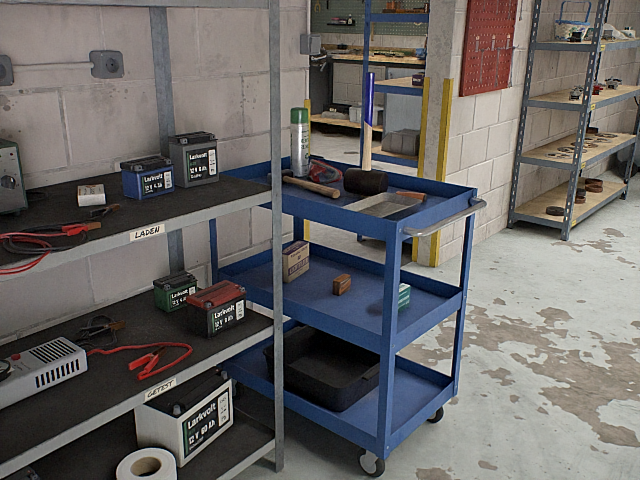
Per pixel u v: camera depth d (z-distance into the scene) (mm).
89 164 1758
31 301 1713
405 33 7070
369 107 1887
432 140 3352
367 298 2069
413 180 2050
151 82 1852
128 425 1971
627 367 2580
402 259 3672
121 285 1928
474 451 2071
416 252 3602
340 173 2109
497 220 4101
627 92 4301
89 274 1839
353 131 7628
